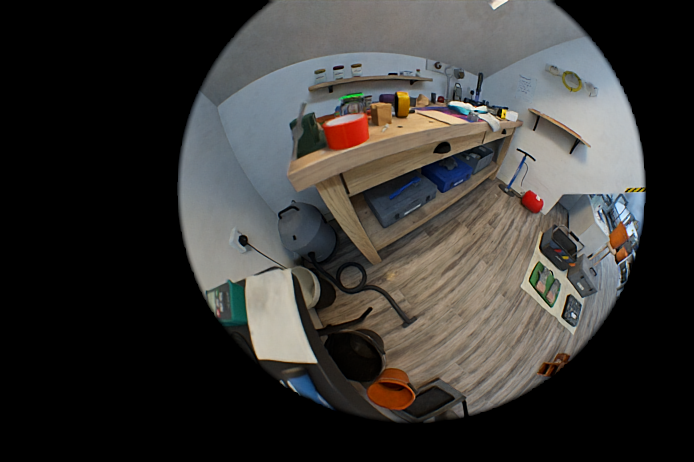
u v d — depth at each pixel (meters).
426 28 0.376
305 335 0.070
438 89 0.914
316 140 0.246
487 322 0.469
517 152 1.215
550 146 0.833
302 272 0.516
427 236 0.986
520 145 1.148
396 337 0.445
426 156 0.484
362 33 0.322
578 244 0.563
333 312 0.506
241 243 0.207
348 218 0.409
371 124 0.366
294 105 0.433
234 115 0.182
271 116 0.370
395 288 0.691
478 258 0.833
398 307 0.571
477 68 0.864
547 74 0.489
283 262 0.497
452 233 1.004
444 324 0.507
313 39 0.224
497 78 0.970
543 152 0.930
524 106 0.901
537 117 0.782
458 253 0.875
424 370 0.261
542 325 0.286
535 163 1.059
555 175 0.875
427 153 0.477
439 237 0.979
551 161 0.876
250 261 0.236
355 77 0.484
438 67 0.700
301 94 0.424
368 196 0.799
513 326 0.388
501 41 0.434
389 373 0.212
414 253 0.882
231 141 0.227
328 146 0.247
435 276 0.755
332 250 0.757
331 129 0.207
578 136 0.448
